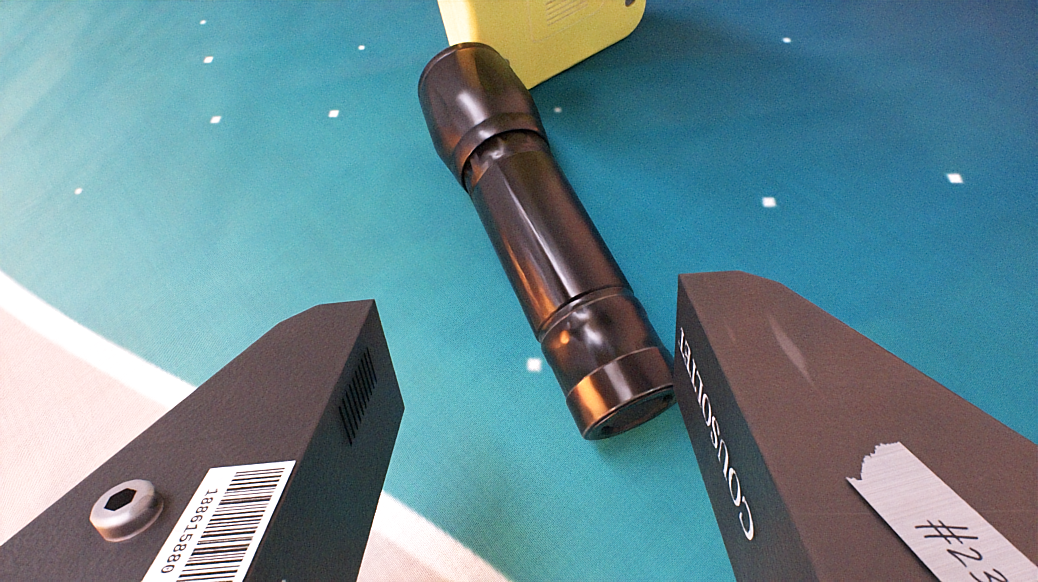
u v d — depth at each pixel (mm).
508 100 155
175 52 232
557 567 123
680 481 129
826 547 51
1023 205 156
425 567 126
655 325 149
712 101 187
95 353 163
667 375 118
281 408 74
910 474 56
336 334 88
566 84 198
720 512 80
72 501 64
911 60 187
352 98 206
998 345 137
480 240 169
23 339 169
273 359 84
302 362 83
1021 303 142
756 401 67
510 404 143
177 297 170
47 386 160
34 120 220
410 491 135
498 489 133
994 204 157
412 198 180
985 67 182
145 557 57
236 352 159
